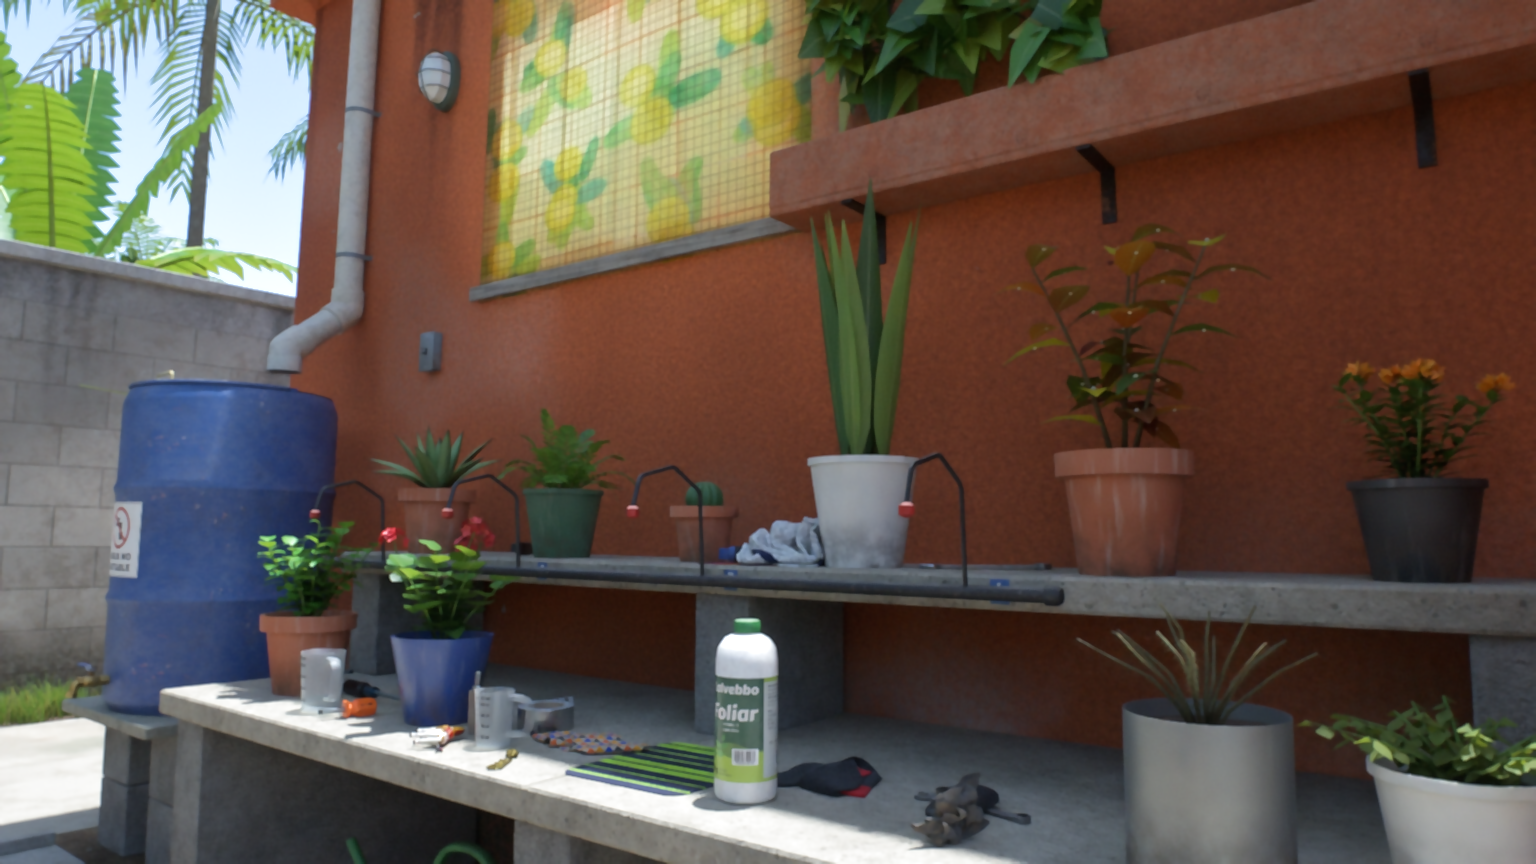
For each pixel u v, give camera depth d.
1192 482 1.582
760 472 2.119
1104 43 1.583
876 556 1.633
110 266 4.866
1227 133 1.552
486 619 2.636
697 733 1.715
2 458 4.477
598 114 2.536
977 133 1.722
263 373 5.509
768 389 2.127
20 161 5.596
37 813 2.959
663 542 2.271
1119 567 1.359
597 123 2.535
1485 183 1.375
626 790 1.332
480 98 2.882
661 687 2.219
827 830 1.159
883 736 1.700
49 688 4.445
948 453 1.852
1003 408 1.793
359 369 3.146
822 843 1.110
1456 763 0.854
